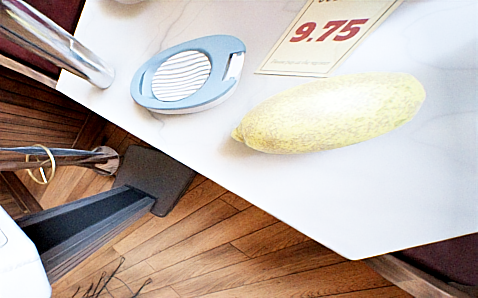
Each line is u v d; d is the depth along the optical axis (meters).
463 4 0.102
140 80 0.205
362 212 0.139
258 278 0.806
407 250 0.279
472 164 0.109
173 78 0.189
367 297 0.607
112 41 0.256
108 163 1.112
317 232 0.158
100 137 1.277
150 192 0.816
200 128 0.203
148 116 0.242
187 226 0.978
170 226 1.047
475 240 0.243
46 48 0.176
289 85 0.152
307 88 0.109
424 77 0.113
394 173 0.127
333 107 0.097
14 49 0.479
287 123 0.112
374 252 0.139
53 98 0.801
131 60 0.242
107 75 0.251
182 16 0.193
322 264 0.663
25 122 0.814
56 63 0.203
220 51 0.151
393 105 0.088
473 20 0.101
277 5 0.148
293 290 0.733
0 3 0.131
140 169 0.828
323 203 0.152
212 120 0.194
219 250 0.893
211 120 0.194
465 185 0.111
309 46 0.140
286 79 0.152
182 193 0.794
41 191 2.044
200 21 0.184
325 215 0.153
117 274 1.445
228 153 0.190
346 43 0.129
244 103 0.173
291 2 0.143
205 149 0.204
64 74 0.337
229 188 0.196
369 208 0.137
